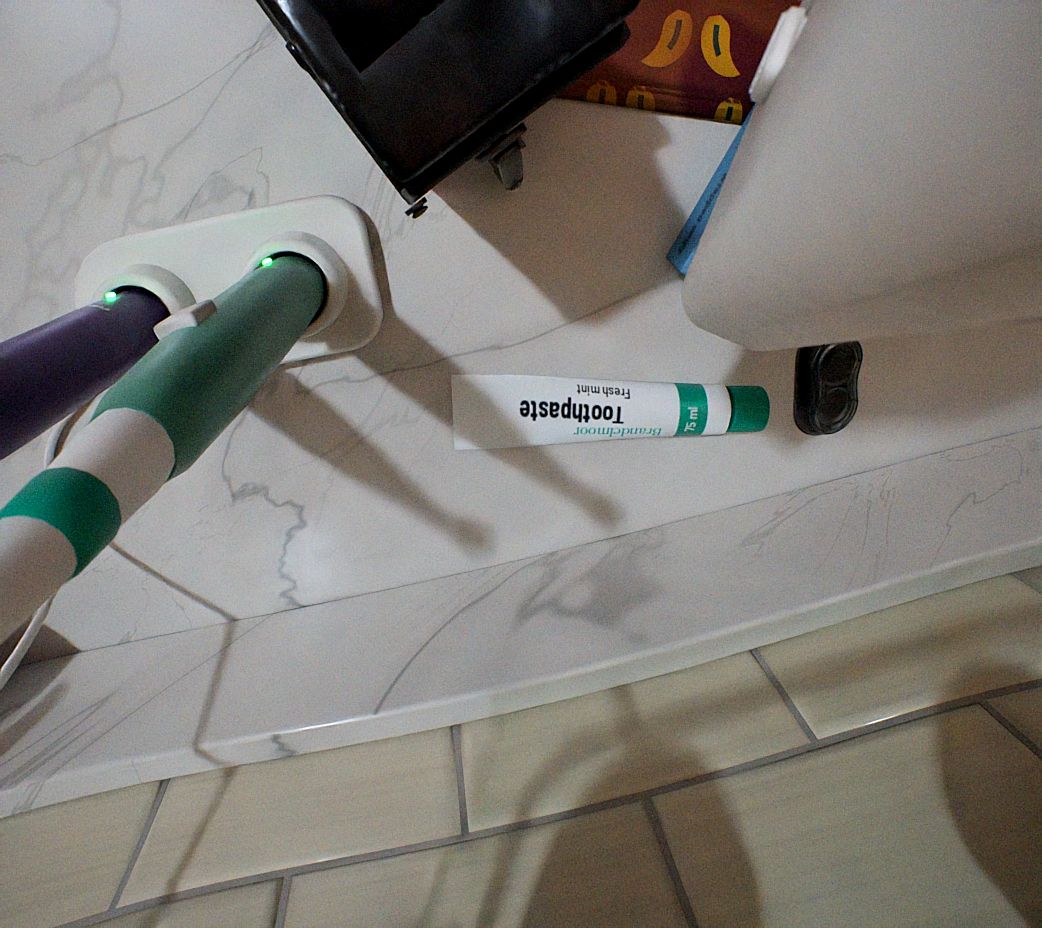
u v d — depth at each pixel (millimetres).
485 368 277
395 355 268
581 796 220
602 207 249
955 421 331
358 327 248
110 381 181
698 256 78
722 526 320
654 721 244
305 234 224
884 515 299
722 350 289
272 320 154
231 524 297
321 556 314
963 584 266
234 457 280
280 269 191
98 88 202
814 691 239
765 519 317
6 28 191
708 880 184
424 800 230
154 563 302
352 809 231
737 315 69
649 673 260
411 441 289
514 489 310
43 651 320
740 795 207
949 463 326
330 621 311
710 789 212
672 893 183
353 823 225
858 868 179
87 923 210
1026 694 218
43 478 73
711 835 197
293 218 223
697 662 262
